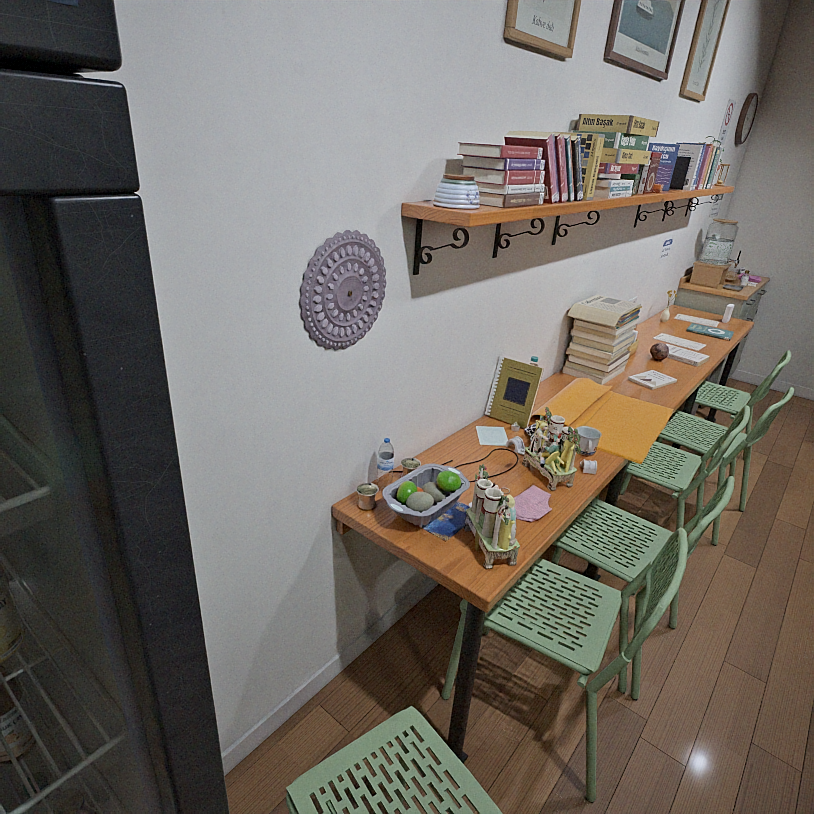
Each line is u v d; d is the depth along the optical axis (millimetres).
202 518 1258
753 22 3340
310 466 1492
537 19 1615
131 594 397
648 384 2566
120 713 558
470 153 1438
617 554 1952
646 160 2124
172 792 505
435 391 1867
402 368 1676
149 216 950
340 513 1600
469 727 1807
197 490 1222
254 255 1139
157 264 988
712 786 1684
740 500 2996
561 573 1846
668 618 2284
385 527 1538
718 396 3306
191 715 484
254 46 997
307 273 1253
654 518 2904
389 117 1305
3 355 452
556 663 2052
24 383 437
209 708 500
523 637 1599
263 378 1264
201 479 1220
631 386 2571
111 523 374
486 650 2085
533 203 1557
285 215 1167
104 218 300
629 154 1965
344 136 1220
